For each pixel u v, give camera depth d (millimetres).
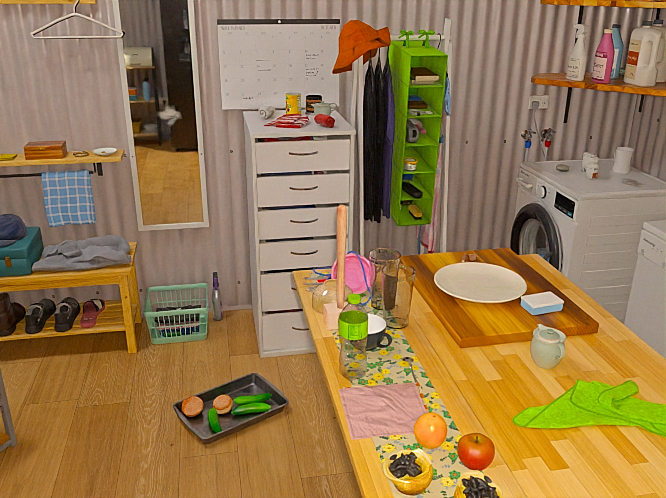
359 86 3007
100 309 3363
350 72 3336
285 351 3257
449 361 1566
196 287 3571
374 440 1291
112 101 3160
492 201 3768
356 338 1429
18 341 3368
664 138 3518
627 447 1283
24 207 3279
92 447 2618
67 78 3093
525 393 1448
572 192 3028
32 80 3067
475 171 3689
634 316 2773
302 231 3047
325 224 3056
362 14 3243
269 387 2941
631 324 2797
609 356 1593
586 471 1219
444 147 3179
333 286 1785
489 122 3576
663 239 2559
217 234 3526
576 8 3435
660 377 1510
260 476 2476
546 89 3575
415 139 3047
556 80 3282
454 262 2037
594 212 3024
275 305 3168
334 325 1691
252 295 3589
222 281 3645
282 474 2487
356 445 1279
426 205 3294
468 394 1442
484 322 1684
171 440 2663
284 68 3247
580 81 3252
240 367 3165
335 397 1425
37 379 3053
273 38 3182
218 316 3575
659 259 2583
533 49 3471
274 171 2911
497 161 3675
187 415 2782
